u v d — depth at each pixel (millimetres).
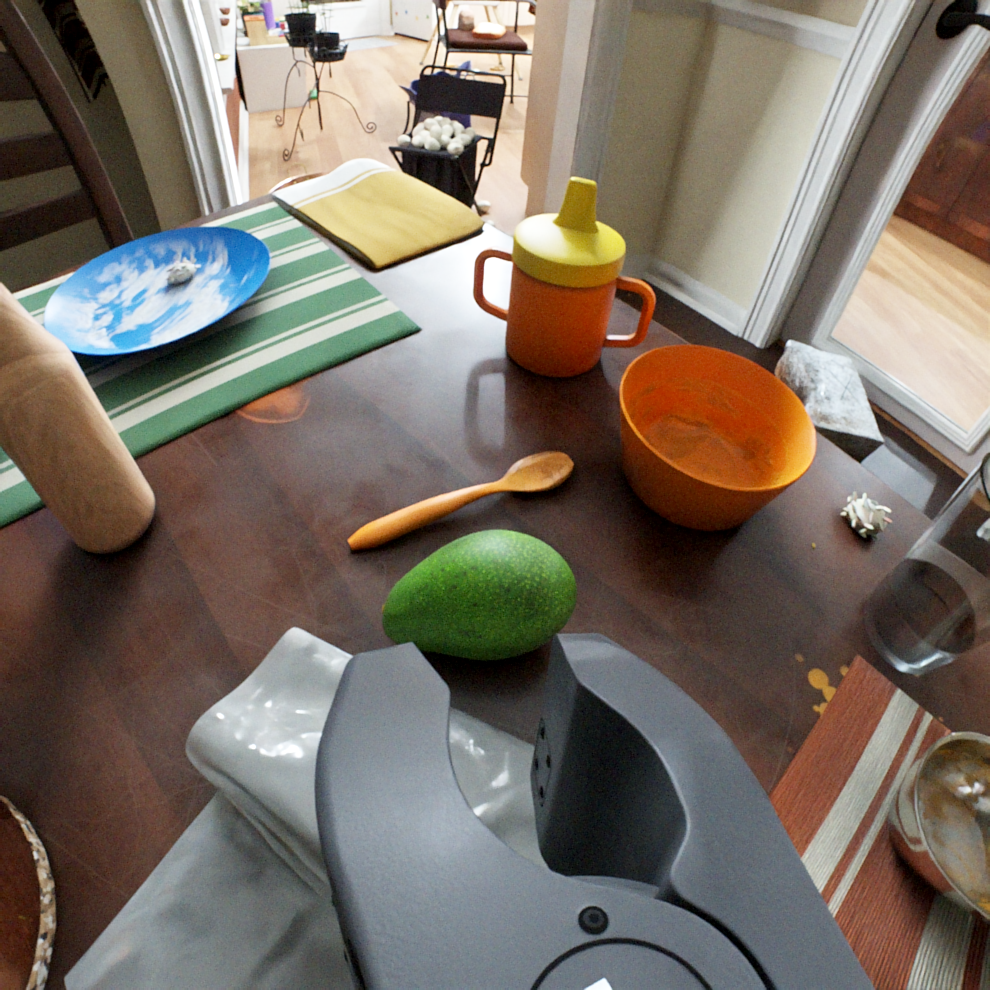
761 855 82
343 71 3607
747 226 1570
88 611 268
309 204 540
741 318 1750
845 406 1431
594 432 376
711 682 277
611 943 69
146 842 207
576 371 402
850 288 1508
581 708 127
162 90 1038
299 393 378
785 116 1296
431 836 83
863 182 1315
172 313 420
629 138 1522
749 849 83
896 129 1185
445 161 1754
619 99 1414
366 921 69
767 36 1209
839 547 336
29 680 241
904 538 345
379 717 111
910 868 212
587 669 132
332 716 111
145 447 337
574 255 336
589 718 125
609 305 374
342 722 108
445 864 79
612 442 372
